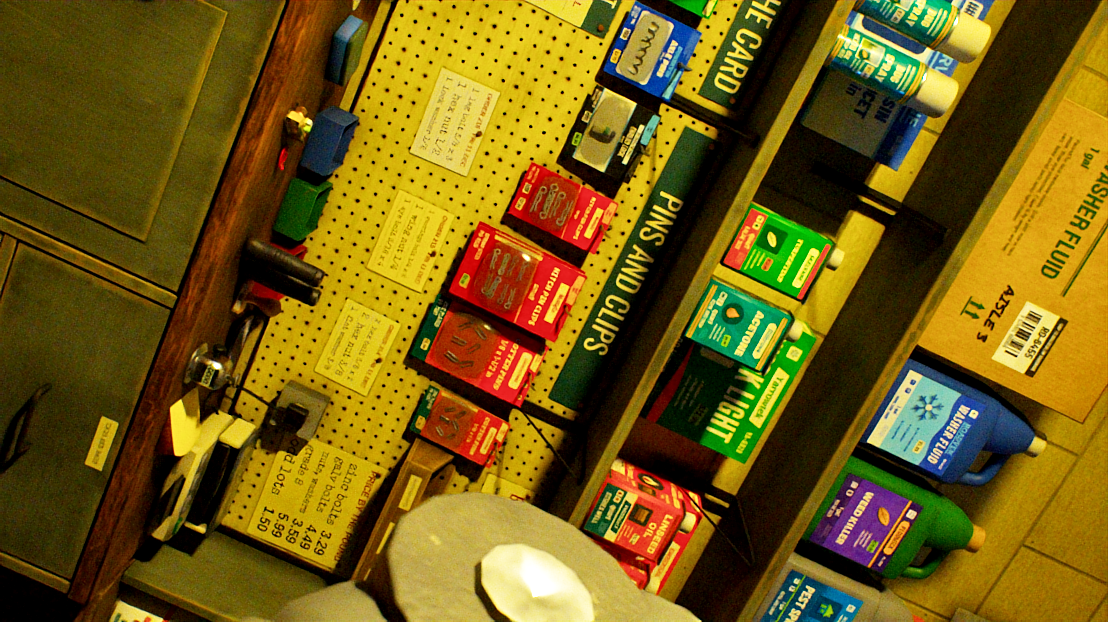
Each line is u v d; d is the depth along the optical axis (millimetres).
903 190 1804
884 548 1643
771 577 1652
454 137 1796
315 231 1857
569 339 1884
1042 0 1600
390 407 1939
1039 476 1930
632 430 1950
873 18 1487
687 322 1599
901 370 1570
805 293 1576
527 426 1934
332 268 1873
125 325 1549
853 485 1615
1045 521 1953
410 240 1849
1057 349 1544
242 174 1467
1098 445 1907
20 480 1628
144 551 1894
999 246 1509
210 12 1416
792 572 1662
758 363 1610
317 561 2031
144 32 1428
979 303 1533
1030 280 1520
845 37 1478
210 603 1844
